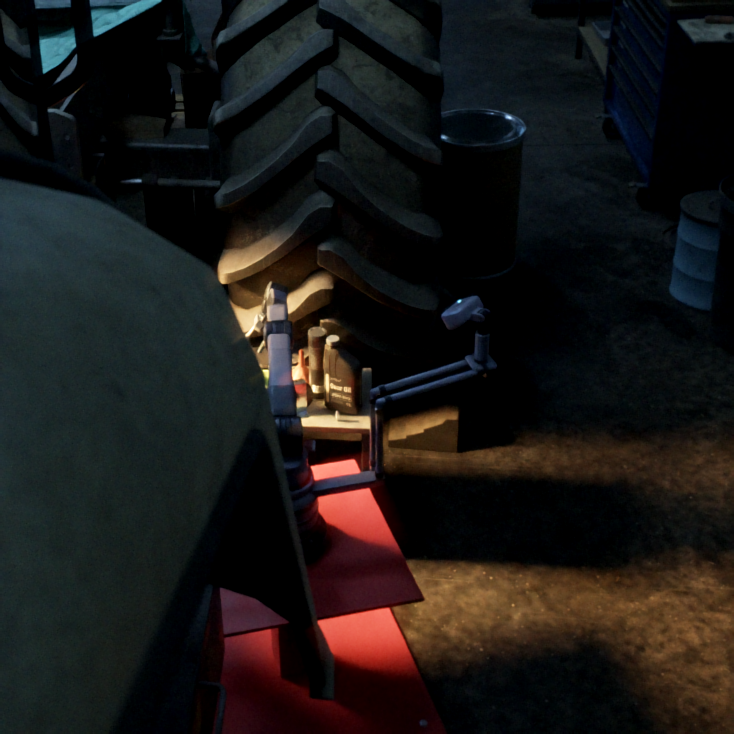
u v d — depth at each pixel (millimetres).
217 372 365
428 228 3254
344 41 3325
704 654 2935
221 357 382
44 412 213
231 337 415
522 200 5432
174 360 322
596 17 7923
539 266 4842
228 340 407
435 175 3313
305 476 2699
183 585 273
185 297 377
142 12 4081
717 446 3672
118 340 281
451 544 3386
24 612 171
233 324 435
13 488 186
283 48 3366
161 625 249
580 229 5109
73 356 244
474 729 2799
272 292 3152
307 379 3352
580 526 3402
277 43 3379
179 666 2033
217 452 341
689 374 4039
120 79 4252
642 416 3849
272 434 527
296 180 3308
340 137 3268
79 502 207
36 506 191
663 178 5023
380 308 3442
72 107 3502
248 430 426
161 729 1915
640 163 5243
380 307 3439
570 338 4321
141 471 248
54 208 379
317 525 2761
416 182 3262
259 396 467
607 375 4082
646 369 4092
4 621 166
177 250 432
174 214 5279
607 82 5970
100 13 4002
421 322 3523
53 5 4062
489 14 8236
